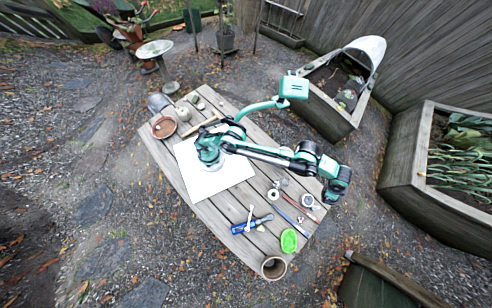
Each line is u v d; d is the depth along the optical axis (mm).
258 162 746
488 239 1158
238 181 685
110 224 1135
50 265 995
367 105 2416
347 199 1535
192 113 831
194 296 983
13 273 986
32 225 1091
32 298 939
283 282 1113
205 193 645
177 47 2537
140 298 936
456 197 1255
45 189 1206
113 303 928
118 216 1178
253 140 798
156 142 730
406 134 1730
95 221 1120
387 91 2280
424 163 1315
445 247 1401
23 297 943
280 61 2562
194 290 1006
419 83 1955
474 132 1524
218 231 590
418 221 1397
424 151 1403
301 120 1954
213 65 2282
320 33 2503
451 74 1799
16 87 1706
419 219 1372
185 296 973
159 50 1349
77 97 1754
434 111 1983
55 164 1315
